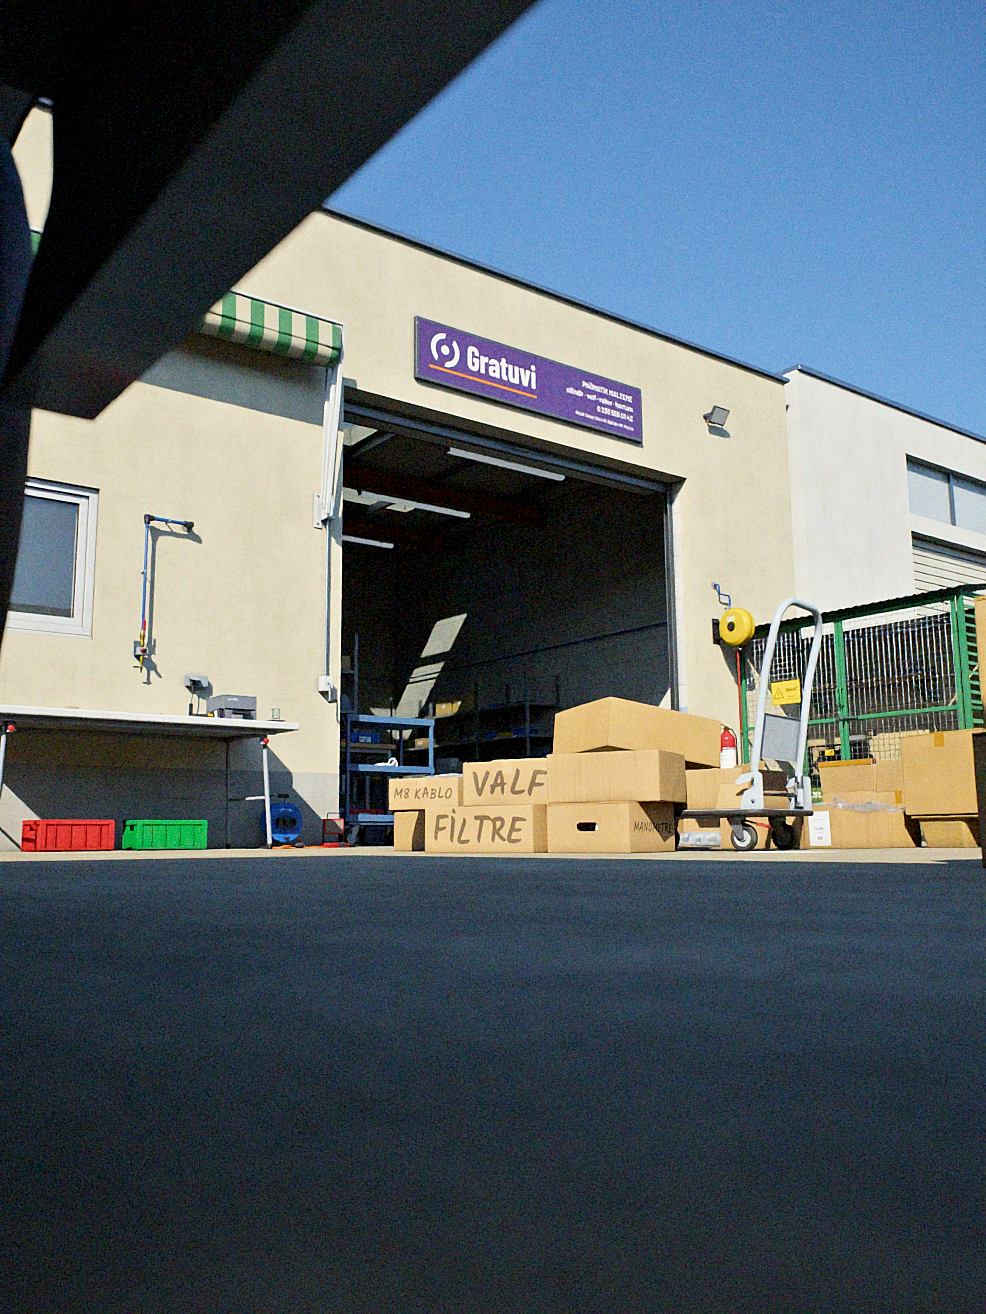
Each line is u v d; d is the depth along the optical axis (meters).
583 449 9.364
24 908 0.915
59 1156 0.193
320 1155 0.193
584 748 4.096
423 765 15.491
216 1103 0.232
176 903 0.971
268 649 7.344
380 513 14.239
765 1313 0.128
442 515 14.350
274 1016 0.345
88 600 6.695
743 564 10.444
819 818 4.515
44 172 6.850
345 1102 0.232
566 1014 0.345
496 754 14.173
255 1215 0.162
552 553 13.629
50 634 6.533
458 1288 0.135
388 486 12.488
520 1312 0.128
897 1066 0.263
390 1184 0.176
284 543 7.521
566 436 9.264
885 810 4.564
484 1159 0.190
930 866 1.905
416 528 14.941
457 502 13.056
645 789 3.760
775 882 1.306
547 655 13.532
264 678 7.298
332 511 7.581
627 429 9.666
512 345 9.031
